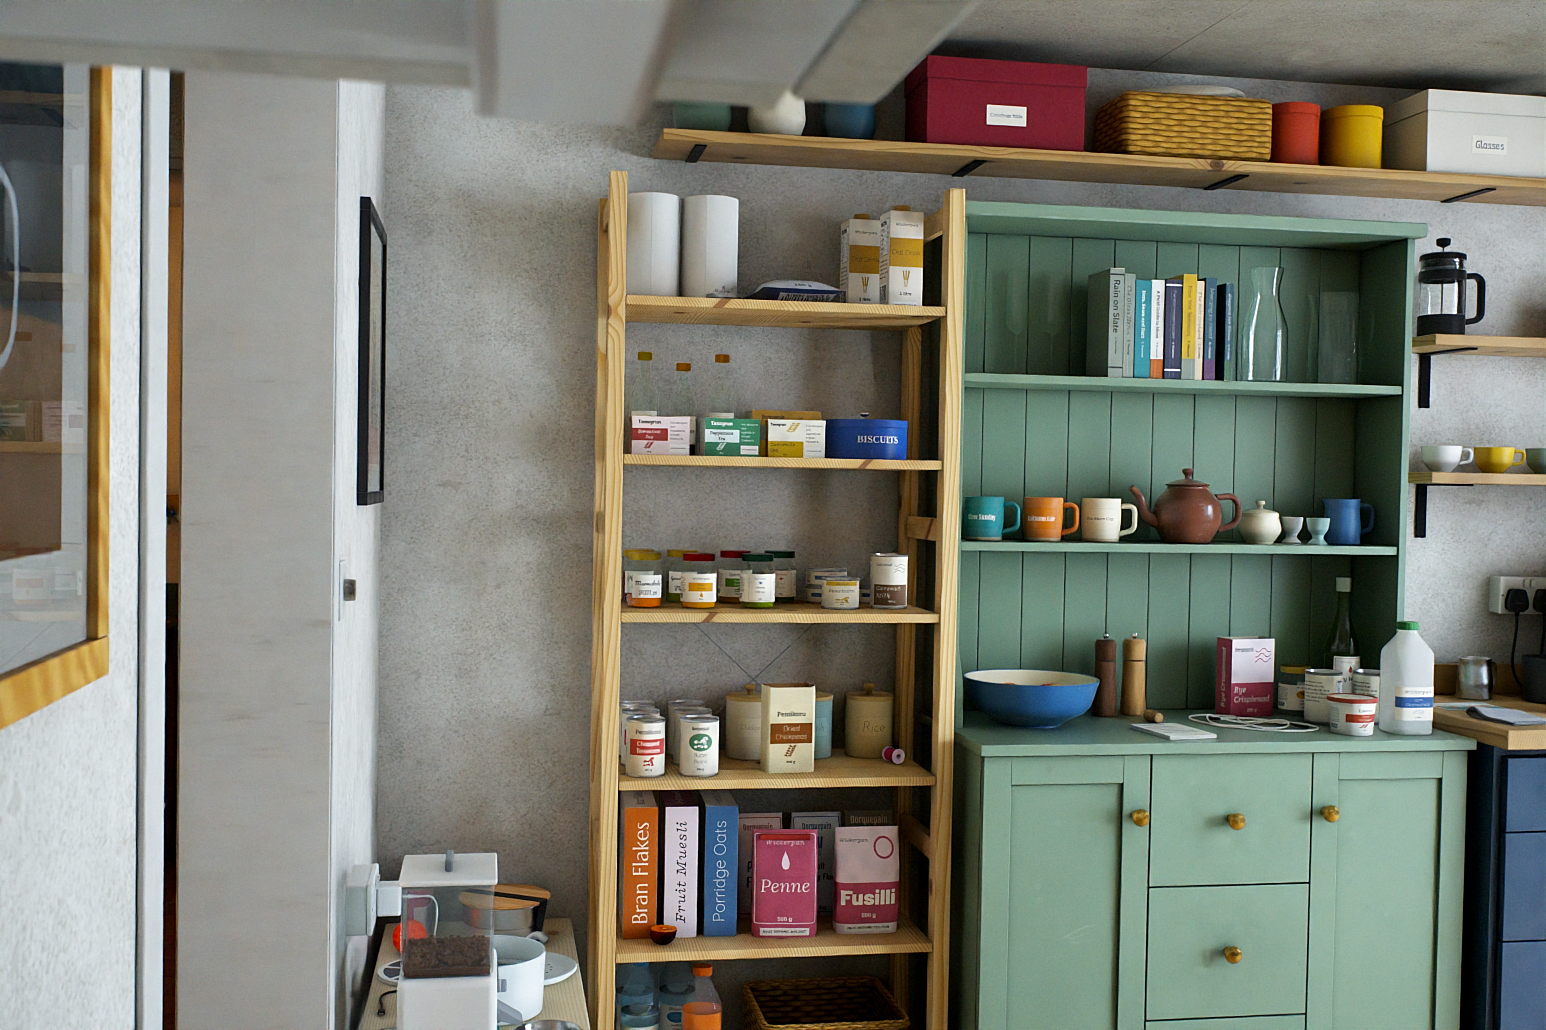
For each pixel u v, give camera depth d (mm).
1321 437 3548
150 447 1020
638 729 3009
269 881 2228
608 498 2950
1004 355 3413
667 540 3333
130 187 983
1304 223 3296
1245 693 3406
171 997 4090
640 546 3324
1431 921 3174
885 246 3161
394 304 3221
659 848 3238
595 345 3295
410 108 3215
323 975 2245
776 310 3012
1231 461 3512
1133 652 3390
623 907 3076
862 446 3150
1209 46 3282
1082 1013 3049
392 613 3239
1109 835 3048
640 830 3075
